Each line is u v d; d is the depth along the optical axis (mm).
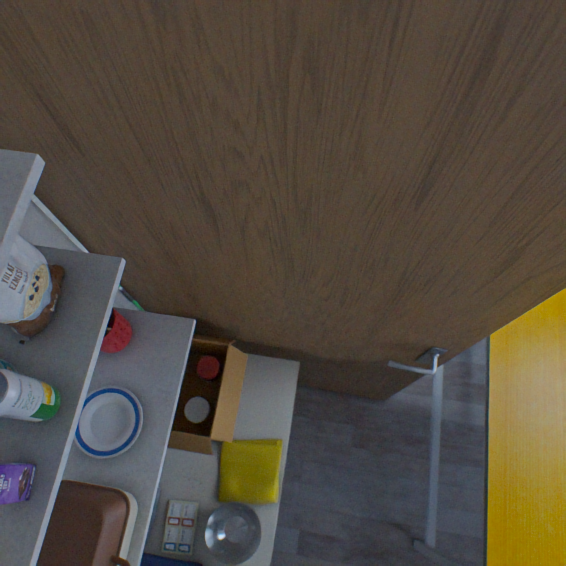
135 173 700
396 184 597
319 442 2180
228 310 1296
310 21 402
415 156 539
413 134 506
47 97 571
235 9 406
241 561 1312
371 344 1334
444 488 2103
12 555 638
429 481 1925
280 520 2070
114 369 1061
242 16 411
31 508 658
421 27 387
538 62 396
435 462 1941
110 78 518
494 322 982
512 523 1308
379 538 2039
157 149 629
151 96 532
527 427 1395
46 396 654
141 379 1052
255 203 713
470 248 712
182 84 504
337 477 2127
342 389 2157
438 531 2044
